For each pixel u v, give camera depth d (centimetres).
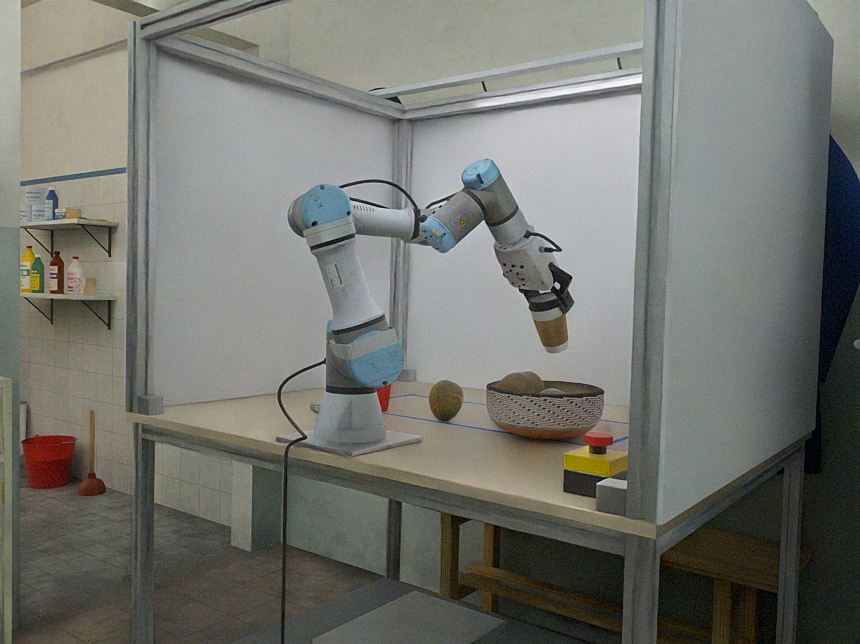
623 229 184.6
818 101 147.1
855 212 192.2
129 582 276.4
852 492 194.4
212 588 273.0
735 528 211.9
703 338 98.7
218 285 176.7
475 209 122.9
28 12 446.4
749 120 110.6
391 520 227.0
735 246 108.0
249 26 298.5
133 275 157.9
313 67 307.0
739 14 104.4
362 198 214.1
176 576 283.4
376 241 219.6
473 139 210.8
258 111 183.6
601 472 100.3
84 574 283.0
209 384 176.0
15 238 231.4
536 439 140.5
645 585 92.1
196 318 172.3
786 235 131.7
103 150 401.1
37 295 399.9
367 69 289.8
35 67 433.5
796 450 156.2
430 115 215.4
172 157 165.5
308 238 117.5
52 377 436.3
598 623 210.2
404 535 283.2
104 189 399.8
